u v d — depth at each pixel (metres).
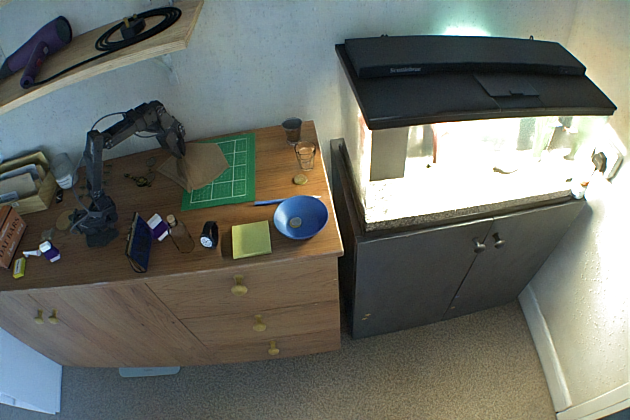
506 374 1.252
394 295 1.099
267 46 0.825
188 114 0.938
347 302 1.325
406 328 1.365
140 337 0.985
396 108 0.598
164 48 0.533
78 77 0.527
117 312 0.845
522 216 0.874
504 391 1.208
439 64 0.652
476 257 1.001
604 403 0.806
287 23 0.784
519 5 0.774
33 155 0.854
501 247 0.899
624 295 0.787
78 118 0.859
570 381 1.047
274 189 0.849
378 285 1.028
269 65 0.868
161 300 0.824
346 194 0.933
